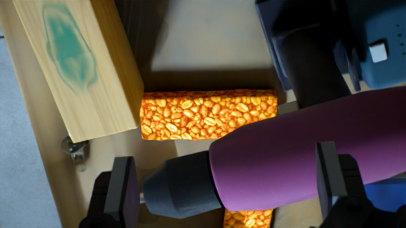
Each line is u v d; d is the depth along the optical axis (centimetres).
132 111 61.9
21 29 66.2
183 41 66.5
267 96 67.2
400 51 59.4
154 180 51.6
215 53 67.0
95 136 62.9
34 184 177.9
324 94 52.9
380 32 58.6
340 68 66.6
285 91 67.9
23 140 172.1
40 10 57.6
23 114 168.8
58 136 71.4
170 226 76.3
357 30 58.7
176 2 64.8
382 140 47.5
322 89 53.6
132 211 28.5
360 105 48.5
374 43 59.1
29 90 69.1
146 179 52.4
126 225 27.0
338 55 66.0
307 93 54.5
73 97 61.1
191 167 50.8
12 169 176.0
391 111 47.8
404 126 47.5
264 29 65.0
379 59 59.4
